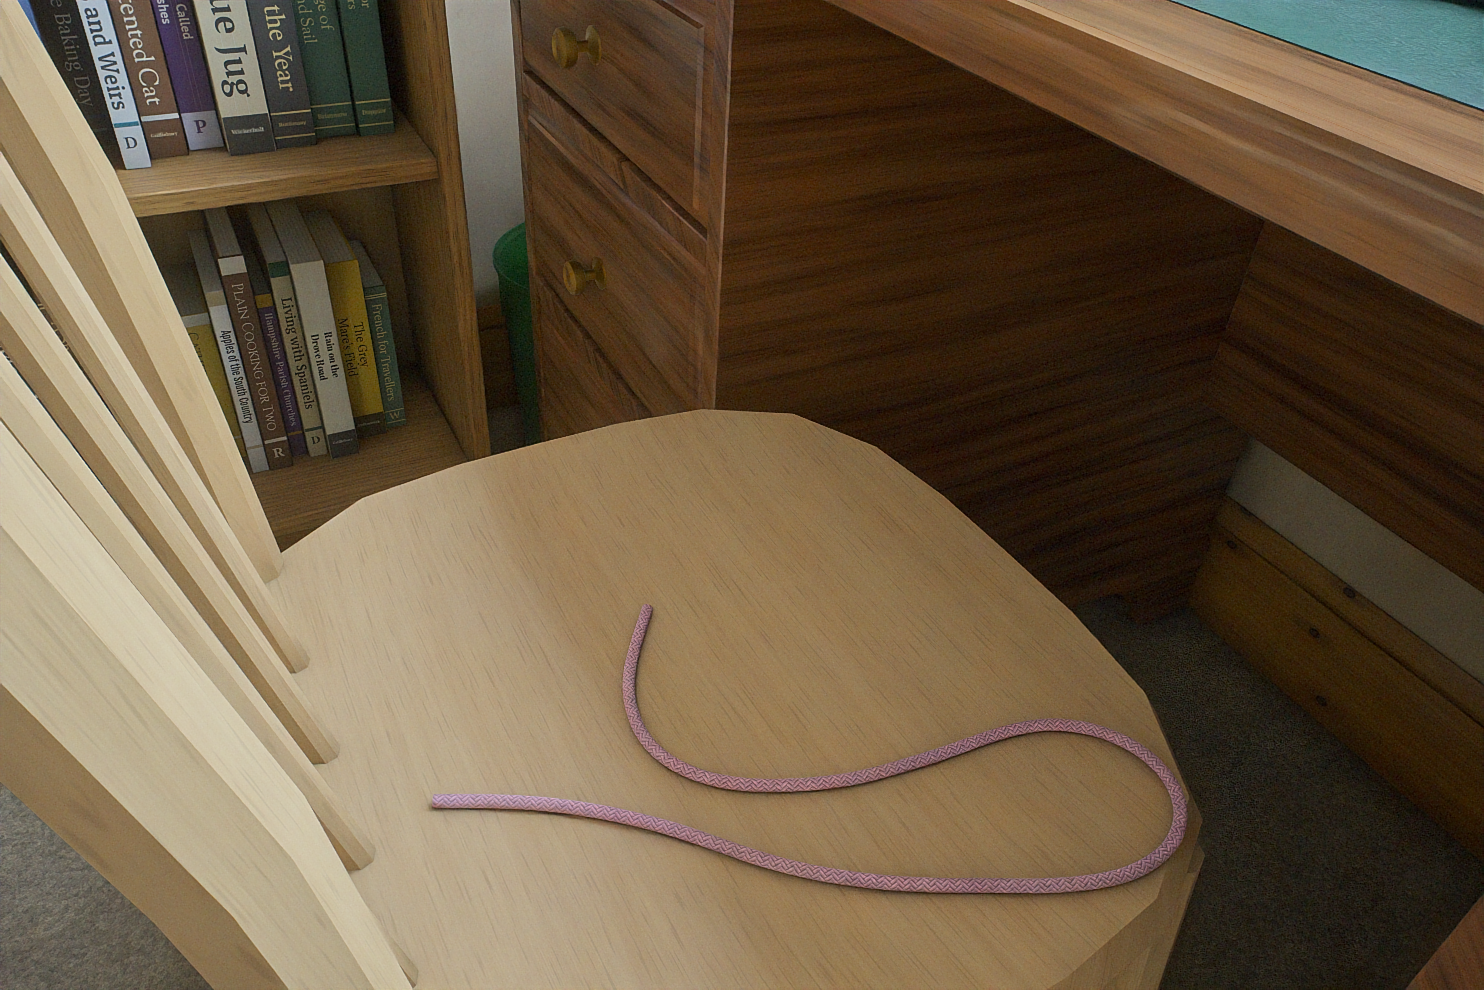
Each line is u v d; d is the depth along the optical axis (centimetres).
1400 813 103.5
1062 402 93.1
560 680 50.6
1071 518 104.0
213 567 38.9
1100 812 46.1
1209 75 30.4
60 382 32.5
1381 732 105.8
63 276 36.9
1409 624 102.3
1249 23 35.0
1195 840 46.4
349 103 101.4
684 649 52.7
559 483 62.0
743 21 60.1
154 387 46.1
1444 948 34.1
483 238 135.9
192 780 17.2
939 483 91.5
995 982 39.8
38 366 31.9
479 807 44.6
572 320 99.4
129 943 86.7
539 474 62.4
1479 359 79.0
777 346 74.6
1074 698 51.2
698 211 69.7
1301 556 110.6
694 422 67.2
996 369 86.7
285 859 19.5
